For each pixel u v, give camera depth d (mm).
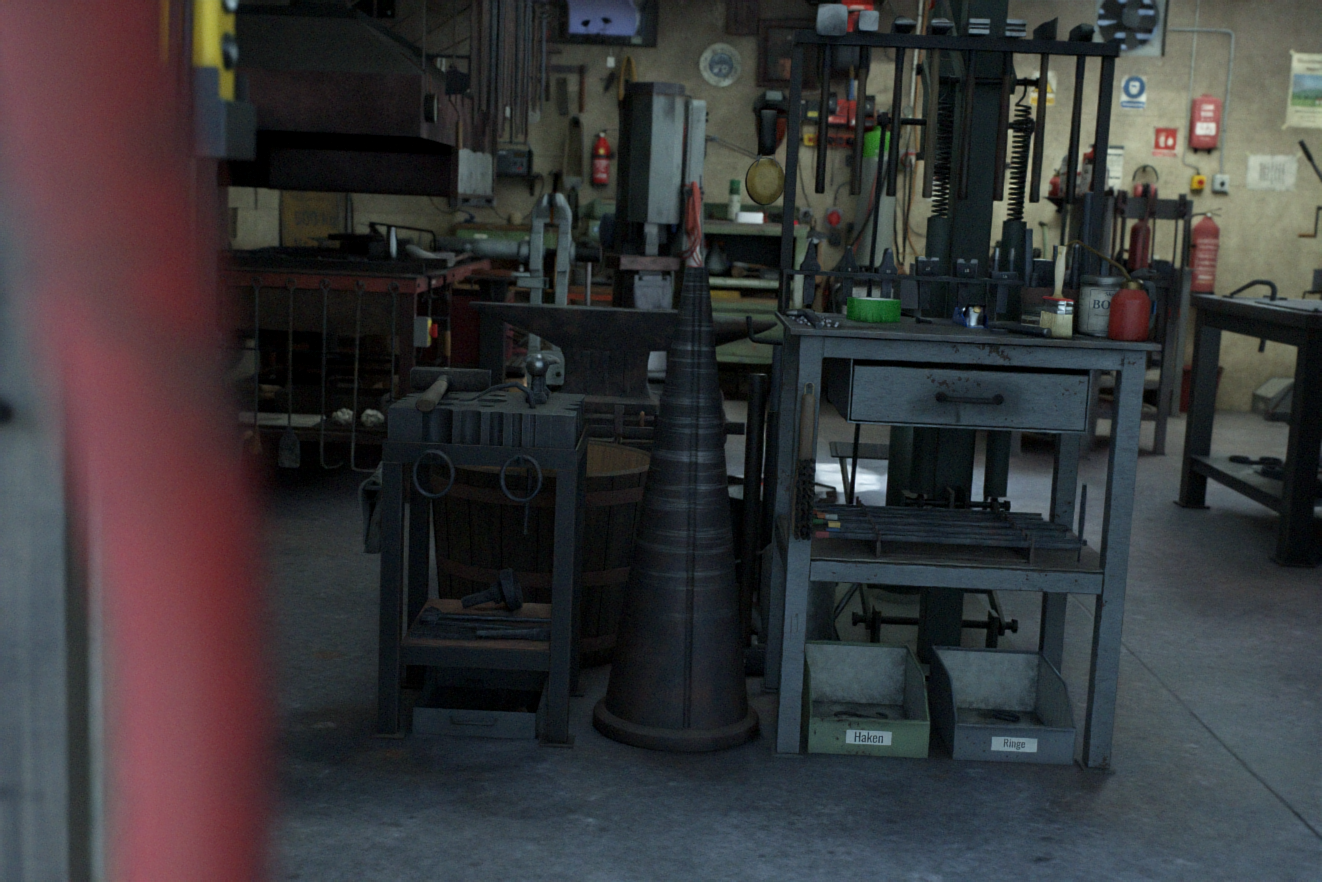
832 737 3212
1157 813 2968
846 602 3986
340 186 7727
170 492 225
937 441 3756
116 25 184
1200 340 6161
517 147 9547
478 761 3085
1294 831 2908
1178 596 4730
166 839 248
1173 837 2854
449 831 2738
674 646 3199
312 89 5443
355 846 2658
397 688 3184
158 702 244
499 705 3353
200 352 216
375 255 6272
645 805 2896
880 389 3078
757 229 8939
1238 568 5161
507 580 3420
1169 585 4871
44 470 1153
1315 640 4287
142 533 229
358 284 5480
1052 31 3348
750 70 9456
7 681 1177
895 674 3537
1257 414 9564
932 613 3815
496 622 3357
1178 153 9481
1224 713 3602
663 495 3210
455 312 6494
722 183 9556
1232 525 5912
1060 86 9436
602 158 9442
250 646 248
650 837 2750
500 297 6300
